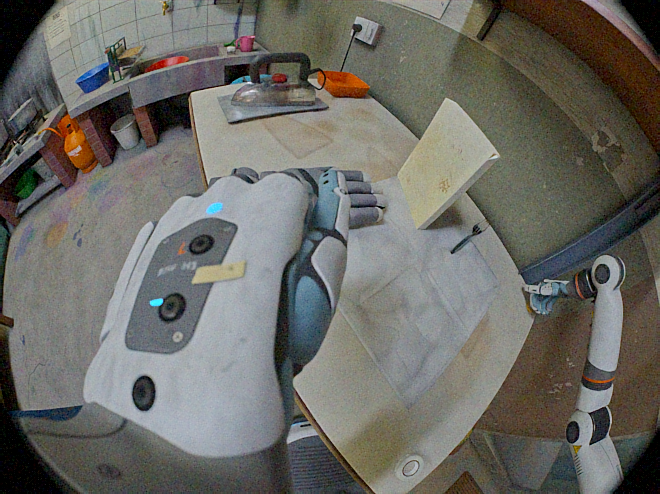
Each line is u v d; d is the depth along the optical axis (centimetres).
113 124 95.9
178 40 93.2
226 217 5.8
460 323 33.2
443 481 68.8
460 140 28.0
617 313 14.3
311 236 7.0
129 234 91.3
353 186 36.0
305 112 50.0
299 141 43.5
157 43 83.2
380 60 57.2
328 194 10.3
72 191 82.8
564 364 35.0
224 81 115.5
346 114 54.7
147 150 120.1
